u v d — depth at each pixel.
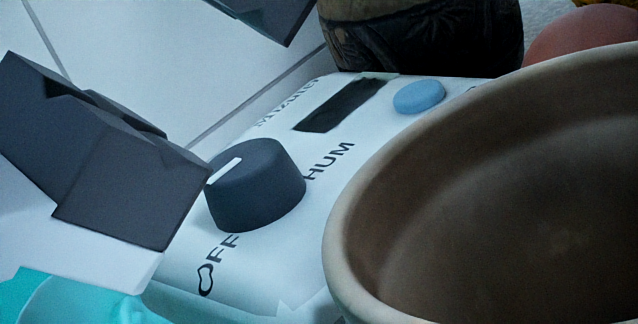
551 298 0.265
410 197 0.248
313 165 0.333
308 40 0.495
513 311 0.261
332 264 0.209
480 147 0.257
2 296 0.323
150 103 0.439
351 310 0.194
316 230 0.296
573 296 0.266
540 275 0.264
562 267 0.264
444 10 0.414
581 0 0.471
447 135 0.253
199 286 0.304
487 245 0.257
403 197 0.246
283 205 0.310
